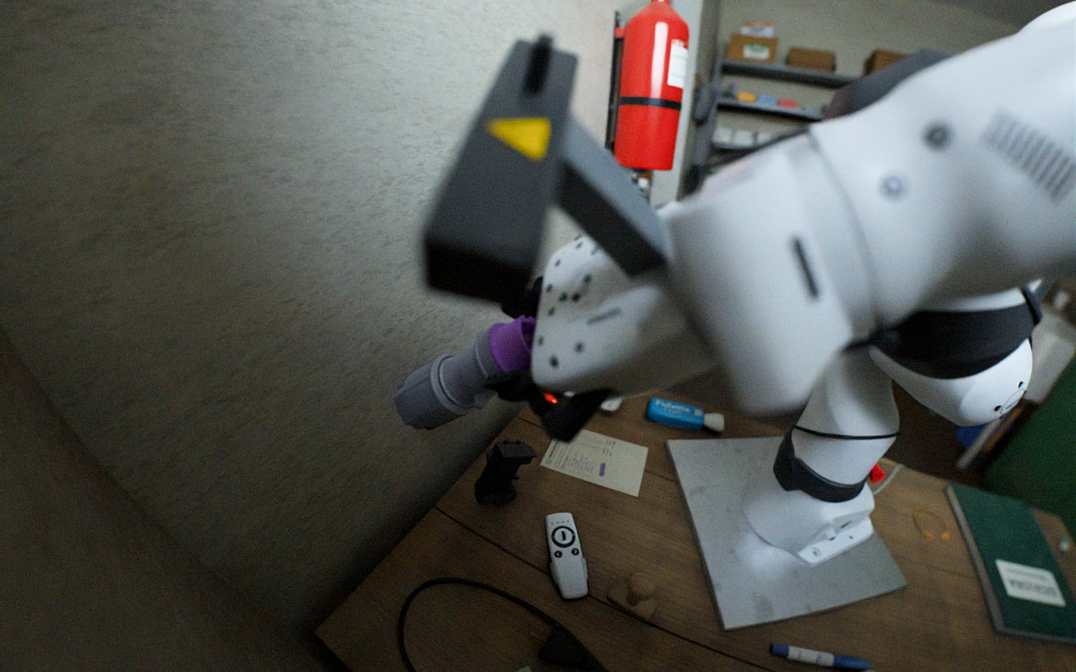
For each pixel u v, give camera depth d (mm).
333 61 225
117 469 160
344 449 357
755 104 2018
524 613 355
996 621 235
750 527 430
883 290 90
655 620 345
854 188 86
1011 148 51
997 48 52
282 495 294
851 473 322
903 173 77
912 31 1484
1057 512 638
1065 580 223
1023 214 54
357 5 219
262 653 178
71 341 129
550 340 198
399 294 374
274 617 299
